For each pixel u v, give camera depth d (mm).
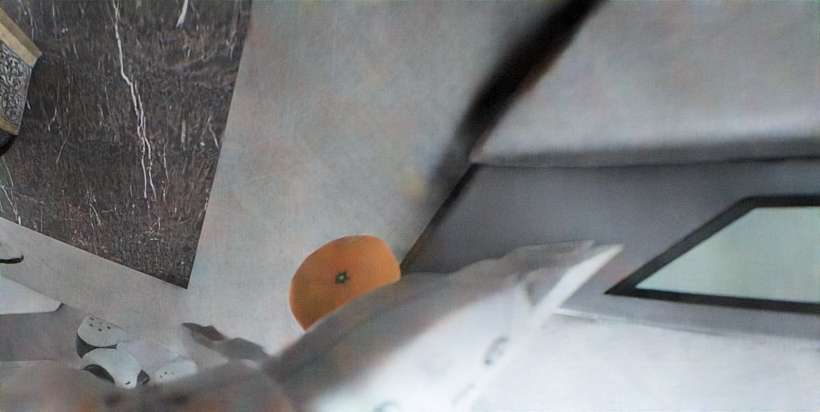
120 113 203
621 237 127
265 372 75
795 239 119
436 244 143
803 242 119
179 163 199
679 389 159
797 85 103
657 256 126
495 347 66
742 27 102
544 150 116
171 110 190
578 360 164
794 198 117
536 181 127
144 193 217
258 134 176
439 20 141
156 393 60
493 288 67
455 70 143
